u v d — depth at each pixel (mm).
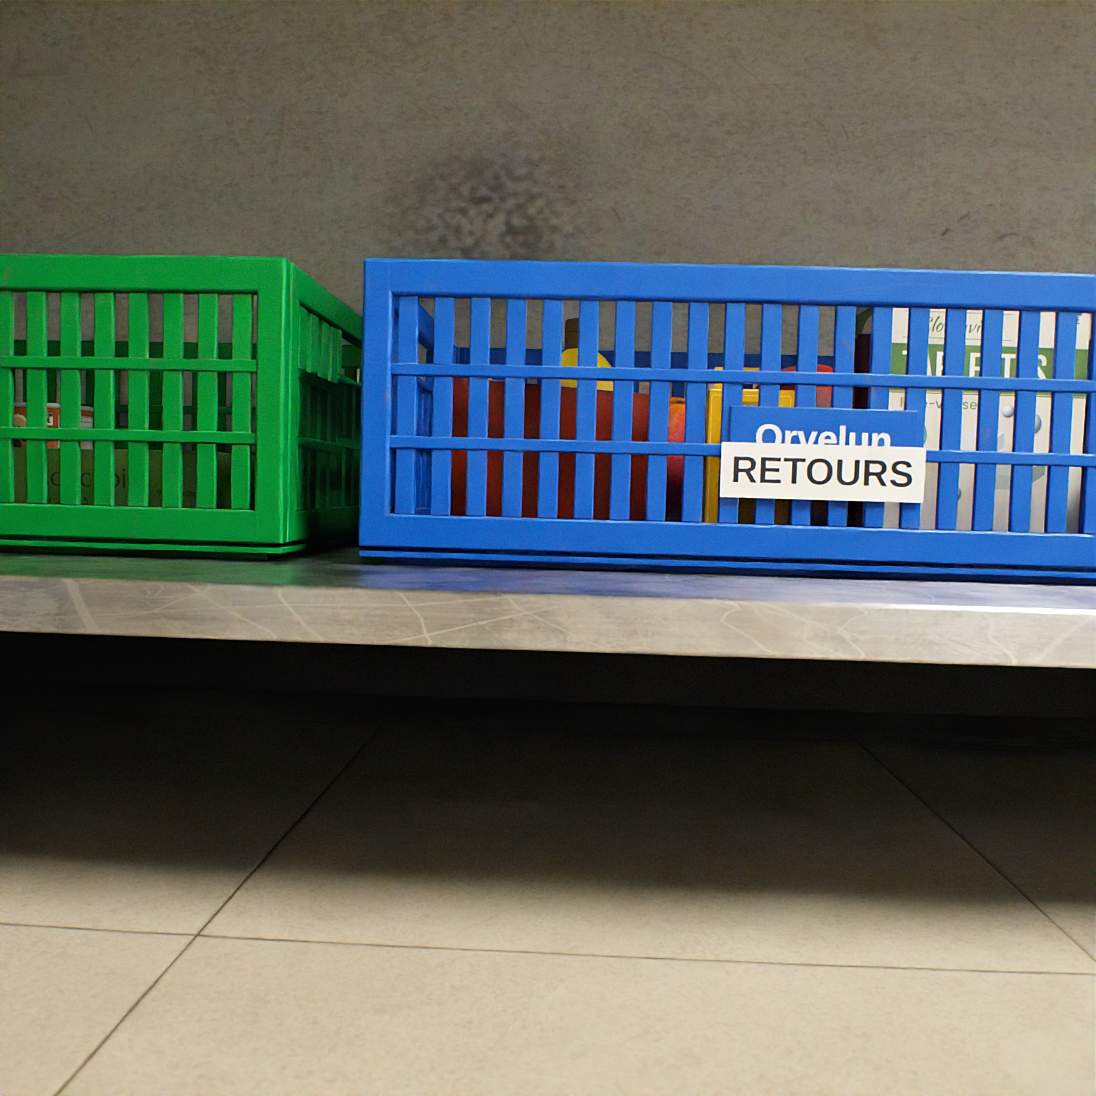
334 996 478
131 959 508
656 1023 462
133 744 927
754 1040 449
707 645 495
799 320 623
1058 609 488
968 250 1127
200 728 996
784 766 916
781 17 1120
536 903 595
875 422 623
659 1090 409
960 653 490
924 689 1152
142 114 1158
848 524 648
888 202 1128
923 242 1129
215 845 674
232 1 1146
